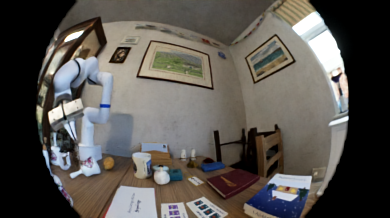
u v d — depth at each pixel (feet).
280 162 1.178
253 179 0.631
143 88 2.079
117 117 1.654
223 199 0.493
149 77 2.154
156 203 0.429
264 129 2.453
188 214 0.345
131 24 2.363
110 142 1.432
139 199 0.407
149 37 2.536
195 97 2.599
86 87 1.348
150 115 1.997
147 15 2.398
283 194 0.199
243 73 3.535
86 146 0.673
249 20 2.480
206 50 3.455
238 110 3.208
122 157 1.339
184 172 1.143
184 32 3.319
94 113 0.885
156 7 2.111
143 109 1.963
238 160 2.645
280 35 1.538
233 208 0.351
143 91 2.062
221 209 0.368
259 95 2.779
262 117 2.597
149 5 1.925
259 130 2.639
